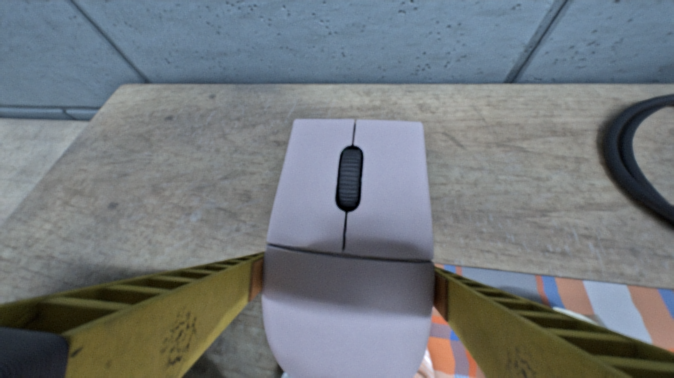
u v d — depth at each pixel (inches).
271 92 9.57
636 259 5.30
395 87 8.96
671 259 5.23
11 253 7.04
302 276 3.03
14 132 14.42
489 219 6.09
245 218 6.83
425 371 4.54
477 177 6.72
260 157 7.92
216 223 6.84
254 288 3.23
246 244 6.43
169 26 8.45
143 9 8.04
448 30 7.36
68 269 6.60
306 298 2.99
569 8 6.47
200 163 8.06
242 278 2.93
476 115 7.86
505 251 5.66
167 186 7.71
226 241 6.53
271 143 8.18
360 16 7.34
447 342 4.86
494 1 6.55
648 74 7.73
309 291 2.98
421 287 2.96
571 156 6.75
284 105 9.09
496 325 2.00
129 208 7.42
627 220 5.73
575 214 5.93
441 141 7.48
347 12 7.29
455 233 6.00
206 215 7.01
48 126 14.37
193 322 2.02
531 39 7.42
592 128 7.15
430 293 3.00
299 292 3.02
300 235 3.14
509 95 8.16
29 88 12.52
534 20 6.82
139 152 8.62
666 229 5.54
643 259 5.29
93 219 7.35
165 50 9.36
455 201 6.43
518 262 5.52
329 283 2.92
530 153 6.93
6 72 11.67
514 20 6.89
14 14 8.85
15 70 11.46
